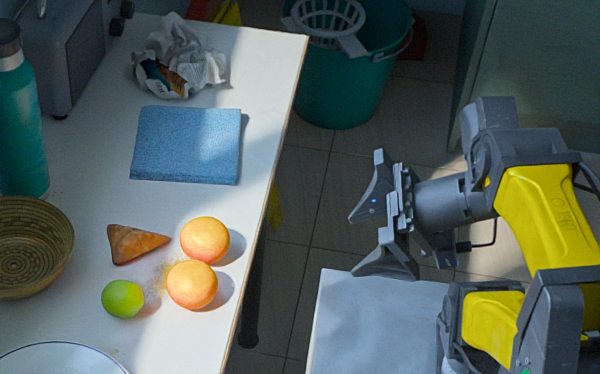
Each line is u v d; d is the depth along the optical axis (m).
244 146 1.513
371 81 2.518
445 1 2.914
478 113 1.091
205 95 1.580
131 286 1.293
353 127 2.650
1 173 1.394
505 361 1.019
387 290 1.322
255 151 1.507
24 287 1.288
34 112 1.324
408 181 1.115
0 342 1.301
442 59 2.821
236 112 1.524
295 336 2.259
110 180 1.472
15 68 1.268
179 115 1.527
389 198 1.102
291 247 2.413
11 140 1.337
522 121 2.556
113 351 1.292
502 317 1.029
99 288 1.353
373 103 2.609
